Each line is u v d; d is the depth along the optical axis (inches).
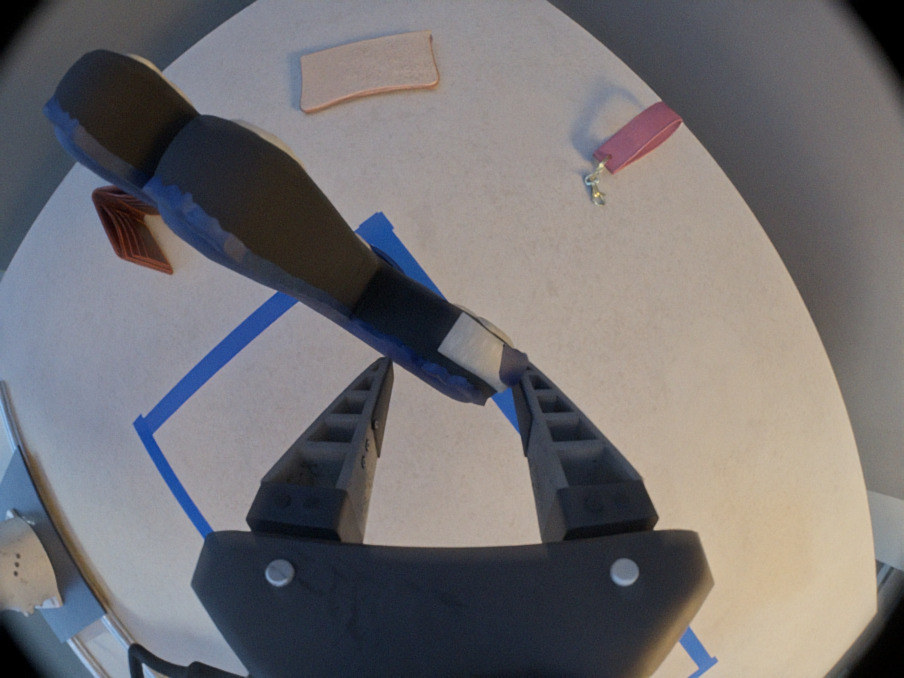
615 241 13.01
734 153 16.70
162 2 26.59
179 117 2.36
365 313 6.31
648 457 12.48
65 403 13.23
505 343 4.99
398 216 13.25
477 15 13.85
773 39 9.33
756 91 12.43
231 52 14.14
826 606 11.28
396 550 2.51
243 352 13.10
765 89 11.84
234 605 1.99
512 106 13.45
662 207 13.05
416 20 13.90
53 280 13.69
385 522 12.59
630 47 17.57
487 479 12.60
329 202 3.10
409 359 5.26
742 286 12.76
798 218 14.99
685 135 13.23
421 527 12.55
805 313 12.59
